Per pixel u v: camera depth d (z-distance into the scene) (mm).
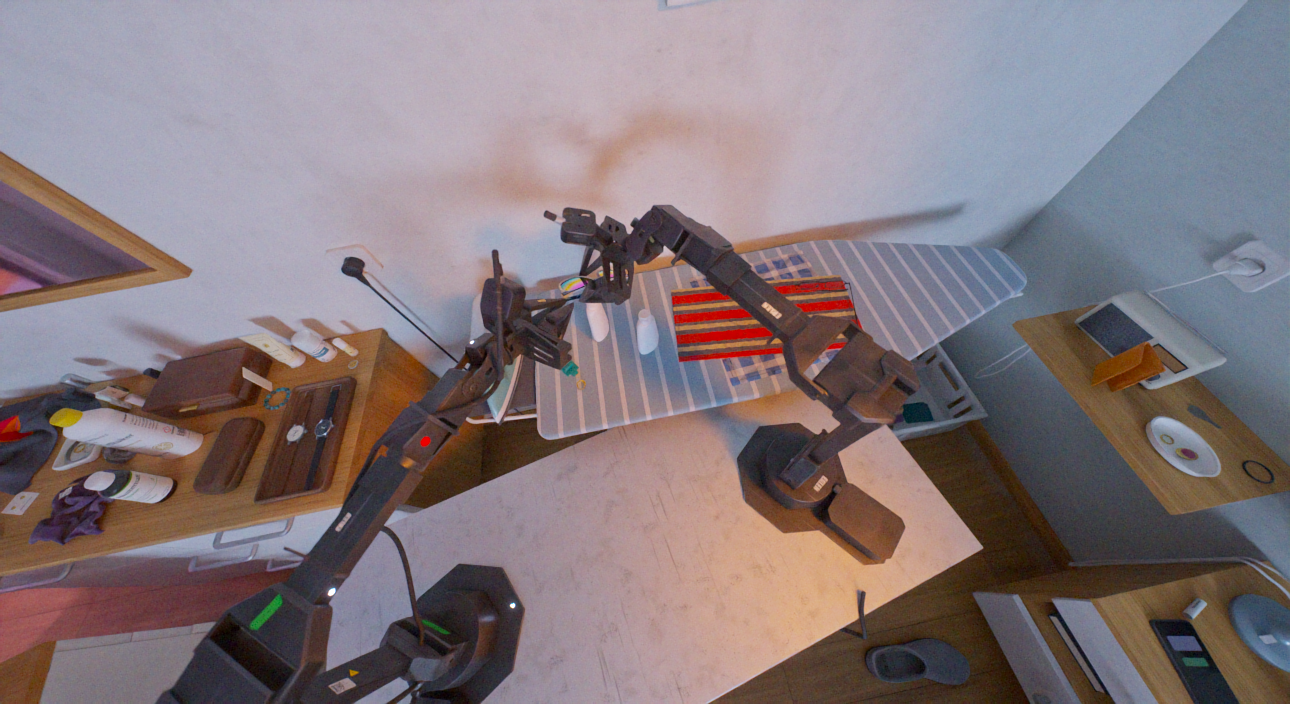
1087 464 1166
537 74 626
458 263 928
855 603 674
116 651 830
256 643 362
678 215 535
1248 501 857
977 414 1395
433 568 755
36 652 736
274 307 941
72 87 538
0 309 785
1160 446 813
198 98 573
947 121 839
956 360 1576
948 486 1455
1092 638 851
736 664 644
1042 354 966
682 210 915
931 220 1109
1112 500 1119
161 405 904
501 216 839
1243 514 868
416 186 748
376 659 502
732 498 779
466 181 757
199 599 1453
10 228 667
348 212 768
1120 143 952
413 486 436
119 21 493
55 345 918
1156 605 811
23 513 868
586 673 653
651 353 870
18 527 852
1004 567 1311
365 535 396
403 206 778
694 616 682
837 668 1209
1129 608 812
